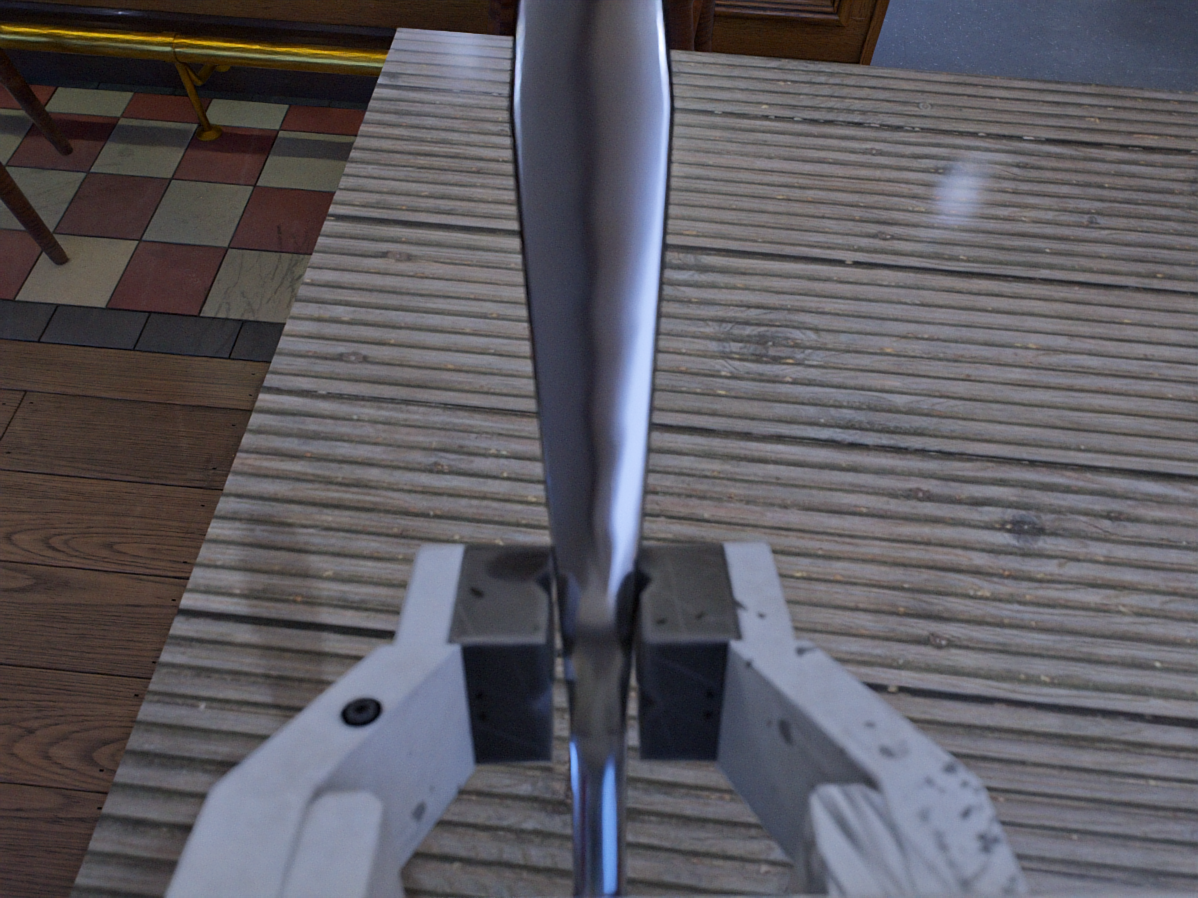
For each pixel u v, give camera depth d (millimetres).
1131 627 233
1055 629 232
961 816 67
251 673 222
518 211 95
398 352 276
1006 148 332
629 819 206
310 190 1590
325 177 1605
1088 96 350
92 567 1197
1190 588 239
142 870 198
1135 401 272
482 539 243
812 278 296
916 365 277
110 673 1122
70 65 1707
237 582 235
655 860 201
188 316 1429
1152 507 252
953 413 268
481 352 277
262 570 237
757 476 255
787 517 248
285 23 1601
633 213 93
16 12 1626
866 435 263
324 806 67
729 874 200
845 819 66
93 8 1612
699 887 199
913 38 1860
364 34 1598
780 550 243
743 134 334
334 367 273
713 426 264
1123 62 1830
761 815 88
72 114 1683
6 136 1647
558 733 216
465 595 90
